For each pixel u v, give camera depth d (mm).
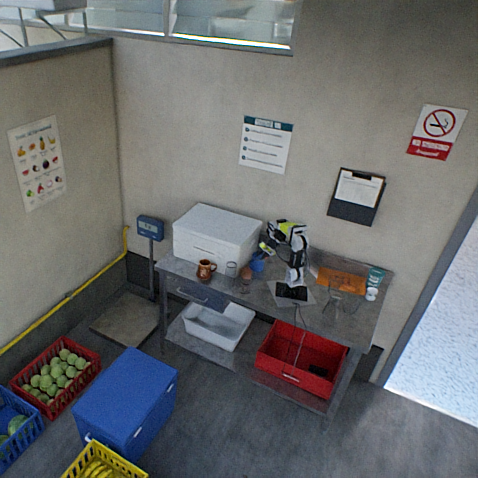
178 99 2541
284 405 2725
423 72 1822
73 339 3176
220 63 2285
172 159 2803
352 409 2707
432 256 2214
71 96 2453
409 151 2008
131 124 2835
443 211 2070
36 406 2612
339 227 2412
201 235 2395
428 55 1782
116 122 2892
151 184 3022
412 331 2499
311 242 2563
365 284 2354
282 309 2223
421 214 2133
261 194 2576
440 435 2564
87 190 2867
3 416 2616
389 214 2220
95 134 2746
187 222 2488
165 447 2477
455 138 1881
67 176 2650
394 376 2930
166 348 3040
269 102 2253
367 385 2864
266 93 2236
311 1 1908
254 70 2207
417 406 2732
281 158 2379
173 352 3083
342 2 1847
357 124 2074
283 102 2213
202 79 2390
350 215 2303
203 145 2616
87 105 2592
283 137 2309
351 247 2437
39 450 2452
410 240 2232
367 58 1907
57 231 2742
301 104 2169
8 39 3032
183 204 2958
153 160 2895
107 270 3420
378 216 2257
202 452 2455
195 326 2858
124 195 3232
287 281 2276
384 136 2037
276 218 2608
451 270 3968
